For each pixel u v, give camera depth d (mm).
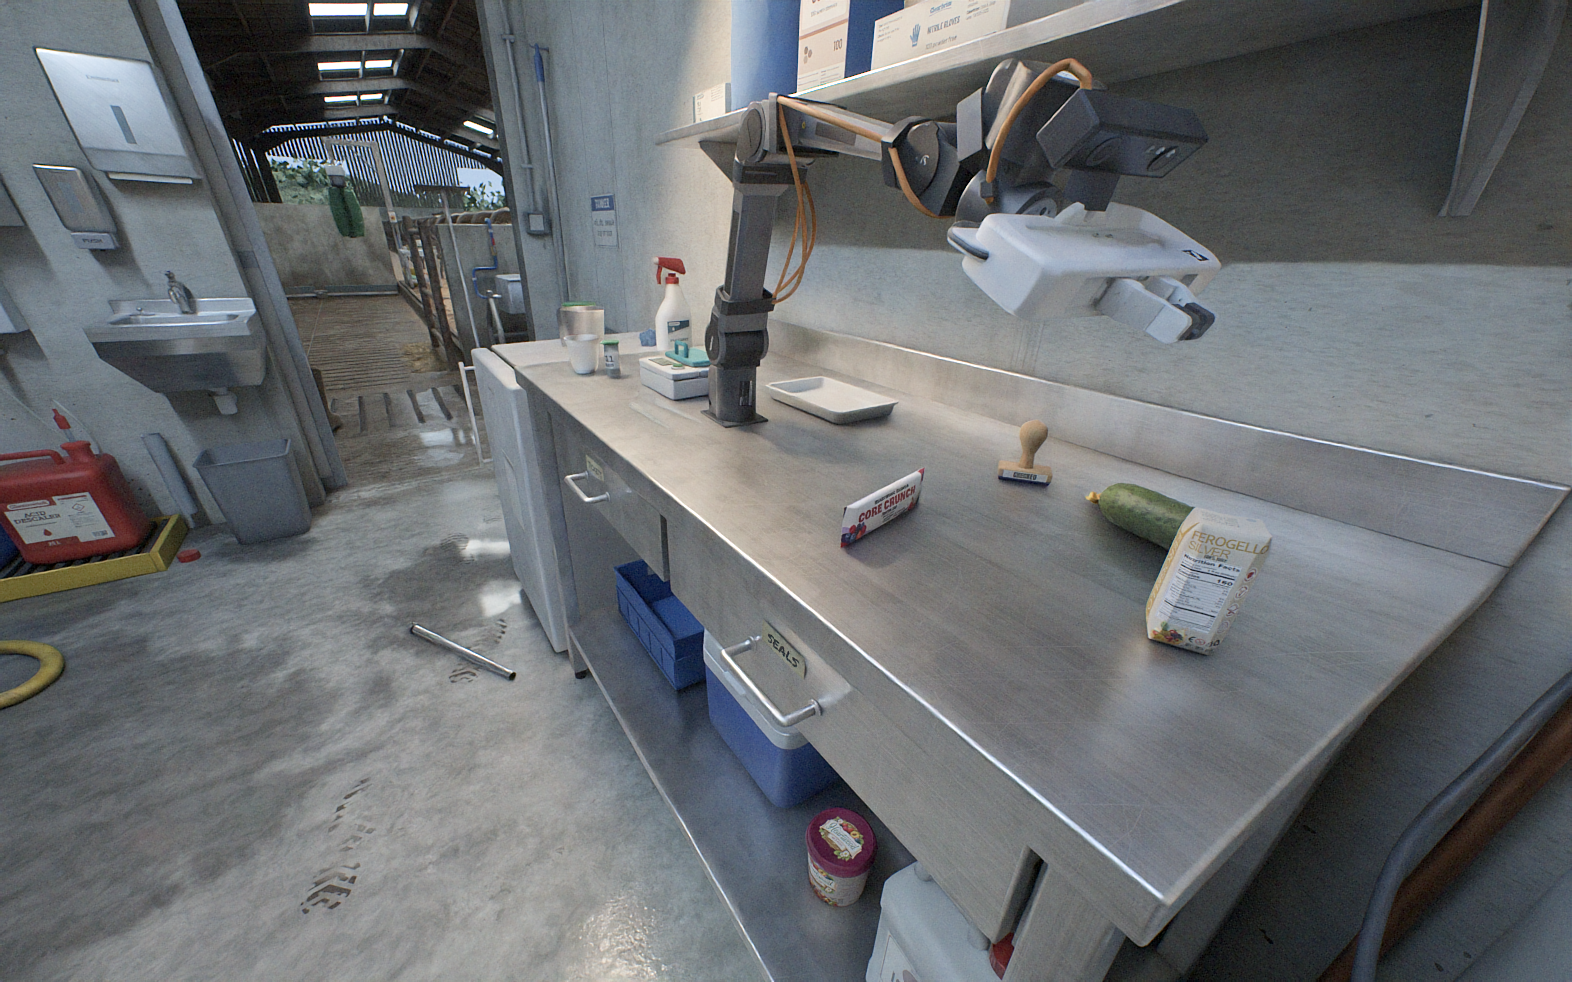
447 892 1148
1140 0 488
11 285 2026
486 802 1327
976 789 360
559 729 1522
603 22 1821
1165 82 673
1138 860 290
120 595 2070
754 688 558
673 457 791
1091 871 302
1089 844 299
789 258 804
